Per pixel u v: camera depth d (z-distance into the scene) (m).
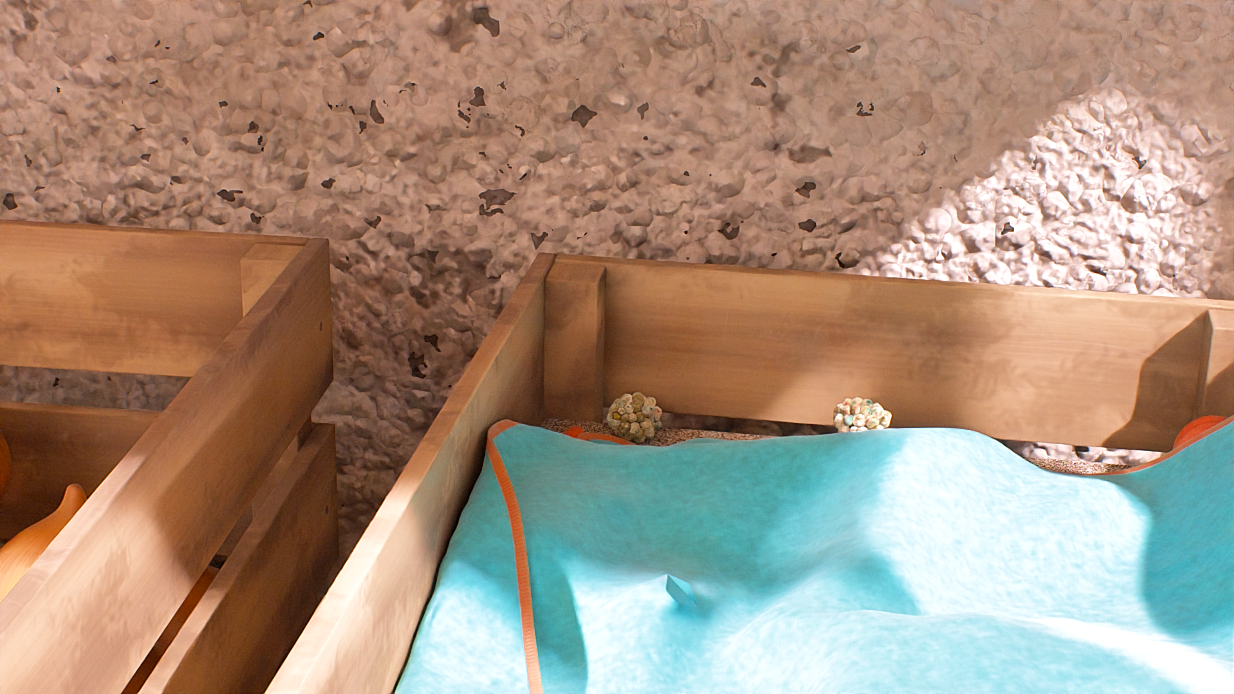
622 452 0.830
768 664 0.699
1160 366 0.904
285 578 0.912
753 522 0.790
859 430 0.891
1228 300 0.993
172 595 0.755
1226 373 0.875
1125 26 0.951
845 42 0.972
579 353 0.919
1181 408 0.909
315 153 1.033
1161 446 0.917
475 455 0.791
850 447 0.802
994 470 0.814
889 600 0.724
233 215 1.053
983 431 0.927
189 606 0.927
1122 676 0.662
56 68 1.035
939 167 0.987
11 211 1.068
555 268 0.923
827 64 0.977
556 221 1.027
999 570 0.774
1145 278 0.993
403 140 1.023
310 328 0.928
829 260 1.016
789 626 0.702
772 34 0.976
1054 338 0.907
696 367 0.938
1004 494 0.805
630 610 0.722
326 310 0.954
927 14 0.961
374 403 1.080
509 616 0.721
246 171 1.042
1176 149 0.968
